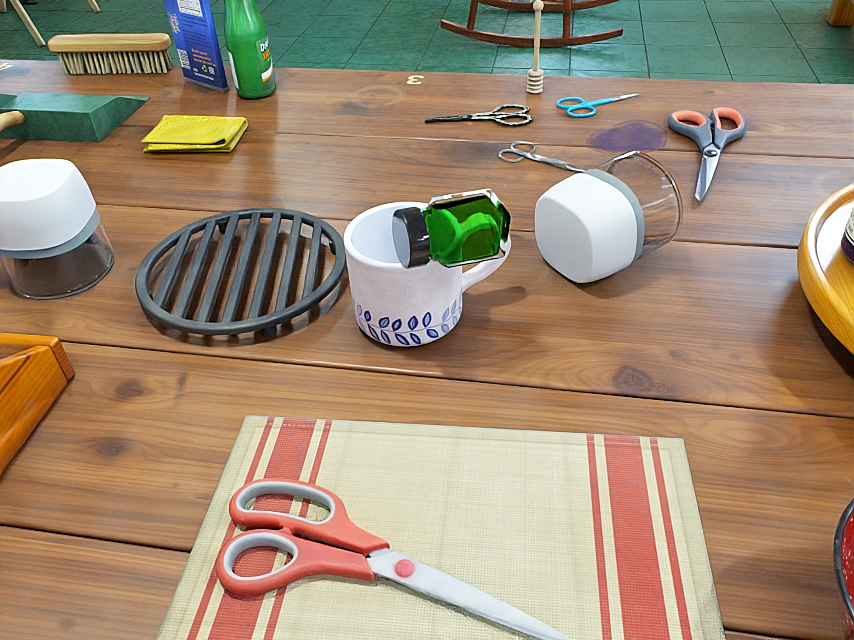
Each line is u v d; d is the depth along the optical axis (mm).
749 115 847
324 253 662
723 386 515
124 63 1041
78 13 3794
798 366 527
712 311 578
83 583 415
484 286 615
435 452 478
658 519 433
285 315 568
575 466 465
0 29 3638
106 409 521
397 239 496
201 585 411
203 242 652
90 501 459
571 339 559
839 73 2814
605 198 568
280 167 793
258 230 696
